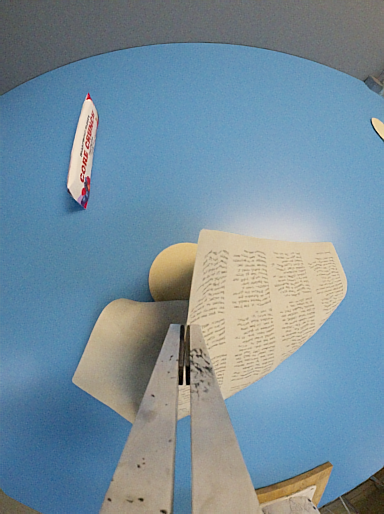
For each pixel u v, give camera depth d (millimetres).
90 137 200
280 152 232
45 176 216
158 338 163
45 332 183
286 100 255
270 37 260
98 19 188
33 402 163
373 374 183
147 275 199
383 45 164
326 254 197
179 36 267
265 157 229
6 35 122
